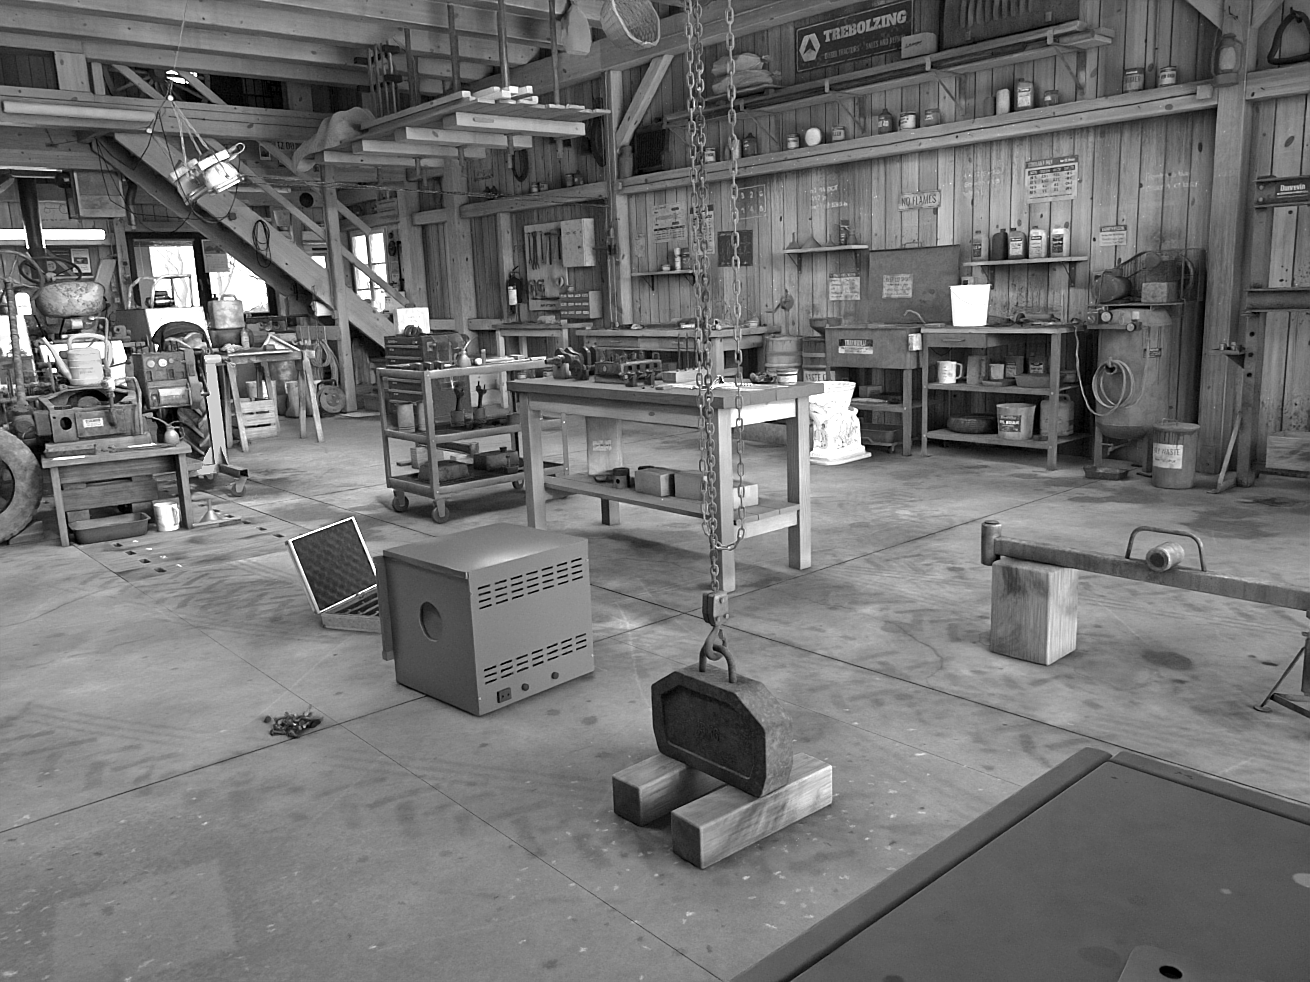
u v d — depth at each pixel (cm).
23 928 208.3
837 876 214.4
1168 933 47.5
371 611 393.6
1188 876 51.8
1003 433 663.2
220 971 192.3
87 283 827.5
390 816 247.1
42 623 412.5
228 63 1008.4
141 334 852.6
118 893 219.4
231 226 1043.7
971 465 667.5
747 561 460.0
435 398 939.1
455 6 888.0
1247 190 584.7
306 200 1393.3
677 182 910.9
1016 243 678.8
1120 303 614.5
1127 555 307.2
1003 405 675.0
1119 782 61.6
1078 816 57.9
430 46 971.2
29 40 894.2
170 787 266.8
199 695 329.1
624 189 965.6
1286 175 569.0
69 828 247.9
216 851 234.6
